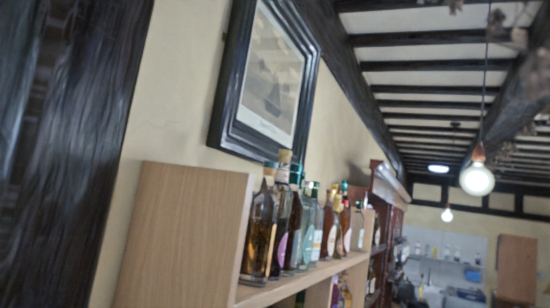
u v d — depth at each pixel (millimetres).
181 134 832
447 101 2954
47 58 531
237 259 615
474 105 2870
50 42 534
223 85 936
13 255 503
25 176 508
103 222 637
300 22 1345
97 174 617
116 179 674
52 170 544
